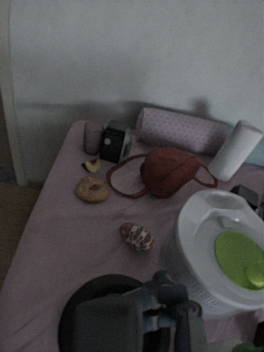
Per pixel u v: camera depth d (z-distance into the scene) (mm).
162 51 714
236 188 527
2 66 712
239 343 191
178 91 821
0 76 738
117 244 433
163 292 143
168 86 806
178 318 129
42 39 669
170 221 523
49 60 722
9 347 239
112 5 606
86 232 436
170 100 848
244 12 604
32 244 383
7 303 294
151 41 689
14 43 668
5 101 812
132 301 55
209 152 810
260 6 576
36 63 726
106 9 614
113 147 616
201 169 762
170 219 529
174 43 694
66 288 336
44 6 592
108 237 440
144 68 756
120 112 881
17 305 294
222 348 189
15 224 975
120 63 742
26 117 882
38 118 889
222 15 620
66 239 411
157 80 789
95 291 302
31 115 877
